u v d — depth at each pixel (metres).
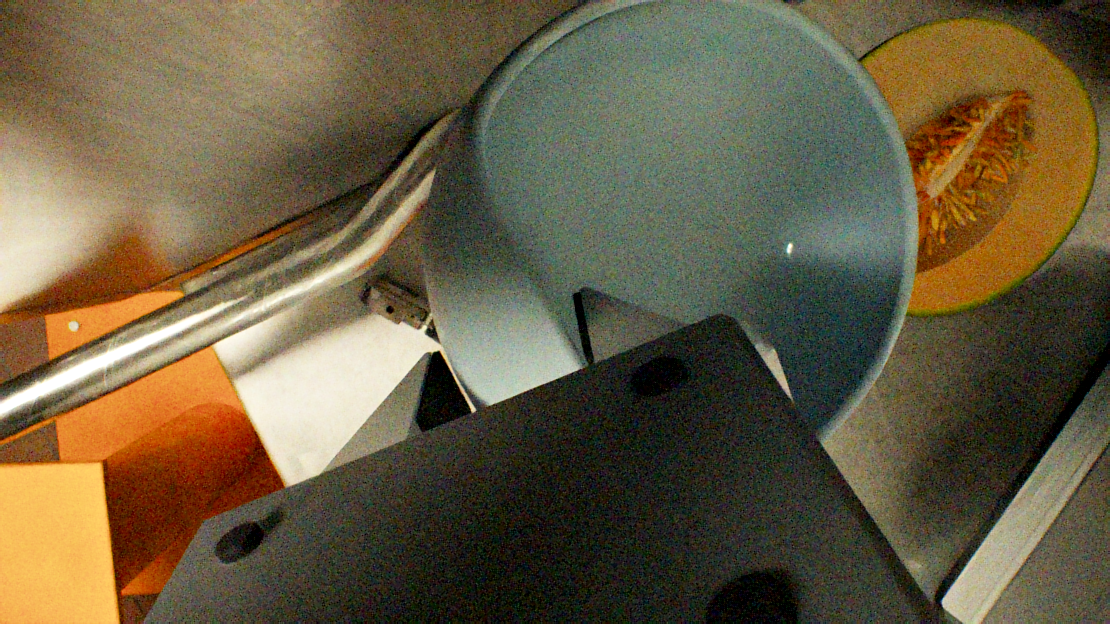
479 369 0.160
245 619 0.085
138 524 0.922
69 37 0.123
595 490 0.080
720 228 0.238
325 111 0.245
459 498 0.090
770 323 0.238
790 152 0.228
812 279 0.233
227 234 0.399
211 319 0.354
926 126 0.401
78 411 1.331
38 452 1.348
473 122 0.159
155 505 0.972
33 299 0.325
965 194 0.426
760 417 0.080
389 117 0.300
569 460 0.087
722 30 0.200
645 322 0.146
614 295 0.233
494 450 0.096
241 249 0.485
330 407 0.473
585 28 0.187
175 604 0.094
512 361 0.154
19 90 0.132
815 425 0.206
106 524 0.662
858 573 0.058
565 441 0.091
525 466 0.090
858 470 0.500
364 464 0.107
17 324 1.324
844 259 0.224
